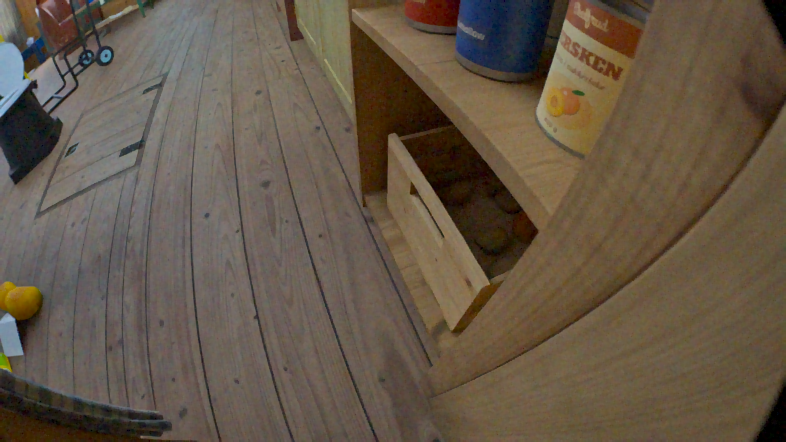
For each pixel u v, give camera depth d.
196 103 1.080
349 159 0.852
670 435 0.056
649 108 0.057
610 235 0.083
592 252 0.092
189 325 0.574
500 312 0.170
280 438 0.452
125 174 0.859
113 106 1.171
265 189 0.795
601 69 0.146
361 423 0.474
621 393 0.083
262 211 0.752
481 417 0.245
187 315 0.588
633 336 0.077
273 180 0.813
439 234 0.476
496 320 0.177
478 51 0.242
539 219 0.181
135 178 0.844
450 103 0.240
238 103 1.051
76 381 0.452
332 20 0.693
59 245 0.685
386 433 0.462
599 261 0.090
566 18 0.157
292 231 0.717
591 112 0.170
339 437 0.458
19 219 0.754
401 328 0.581
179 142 0.936
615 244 0.081
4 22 1.703
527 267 0.134
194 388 0.495
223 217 0.743
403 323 0.587
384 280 0.643
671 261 0.061
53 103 1.407
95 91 1.343
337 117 0.968
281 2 1.566
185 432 0.437
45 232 0.715
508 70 0.243
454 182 0.666
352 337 0.572
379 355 0.550
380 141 0.610
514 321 0.156
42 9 1.631
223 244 0.696
